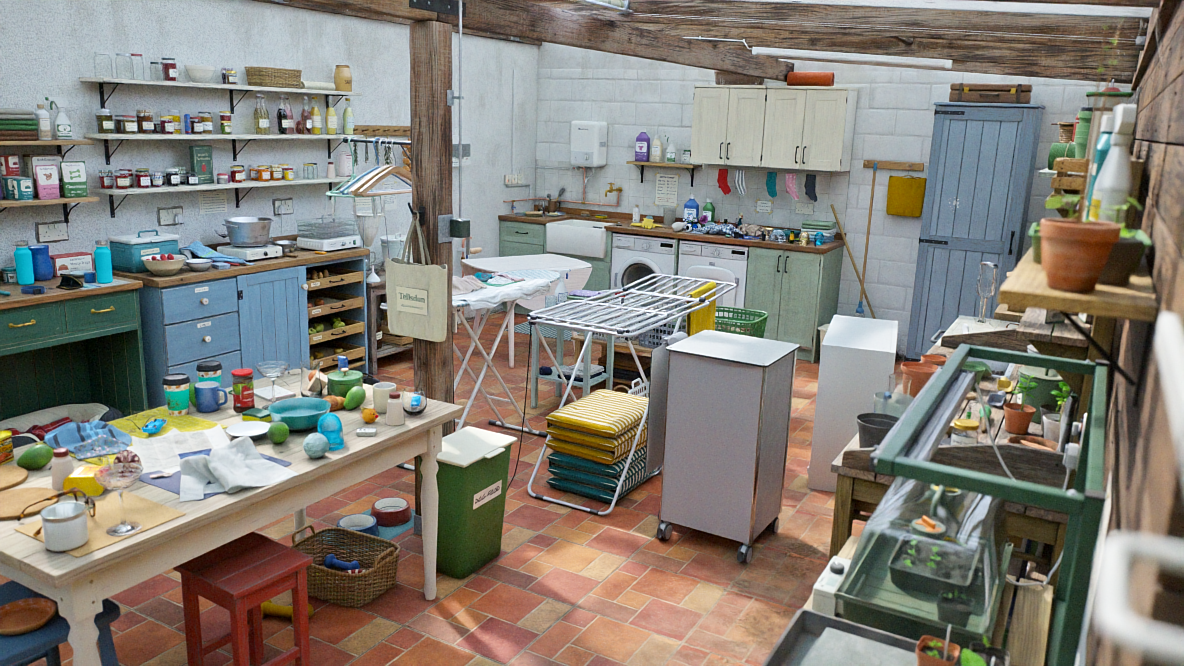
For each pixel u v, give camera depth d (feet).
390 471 15.188
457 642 10.366
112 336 15.863
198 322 16.267
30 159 14.787
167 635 10.289
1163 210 4.600
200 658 9.147
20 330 13.734
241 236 17.528
